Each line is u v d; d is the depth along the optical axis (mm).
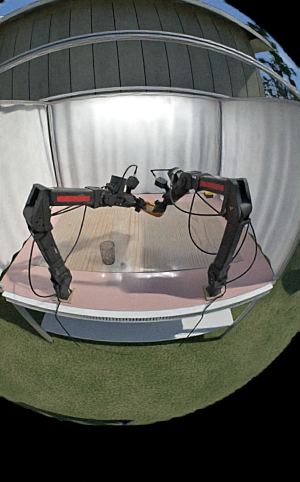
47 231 494
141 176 1448
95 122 1287
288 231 487
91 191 590
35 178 1125
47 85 1243
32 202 512
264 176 710
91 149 1386
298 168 408
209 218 1076
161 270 744
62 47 255
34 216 442
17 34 926
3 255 757
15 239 880
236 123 926
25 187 1033
